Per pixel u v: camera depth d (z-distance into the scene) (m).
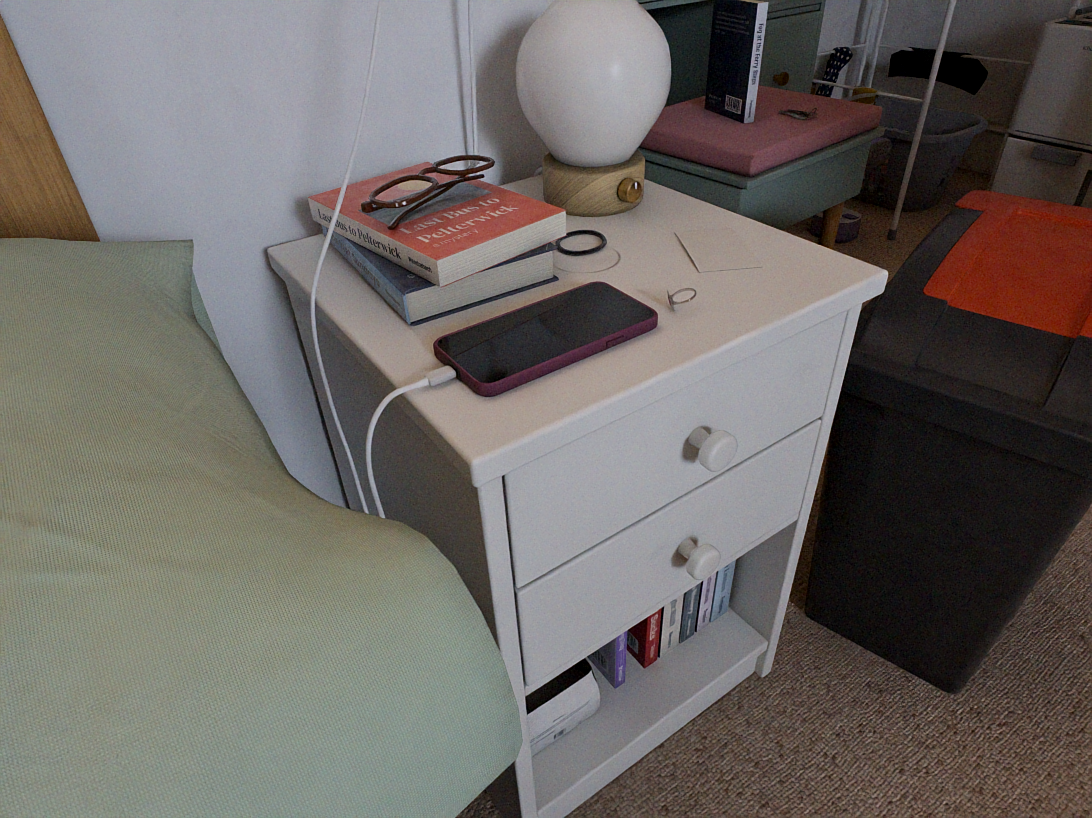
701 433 0.541
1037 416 0.619
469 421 0.439
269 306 0.727
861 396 0.712
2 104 0.474
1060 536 0.674
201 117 0.613
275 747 0.189
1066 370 0.628
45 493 0.221
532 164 0.828
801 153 1.267
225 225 0.666
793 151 1.247
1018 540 0.703
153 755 0.178
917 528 0.776
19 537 0.205
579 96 0.613
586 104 0.616
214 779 0.181
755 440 0.608
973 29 2.249
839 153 1.368
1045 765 0.812
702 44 1.647
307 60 0.640
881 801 0.788
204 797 0.179
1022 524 0.690
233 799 0.182
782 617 0.850
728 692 0.901
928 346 0.691
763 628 0.869
